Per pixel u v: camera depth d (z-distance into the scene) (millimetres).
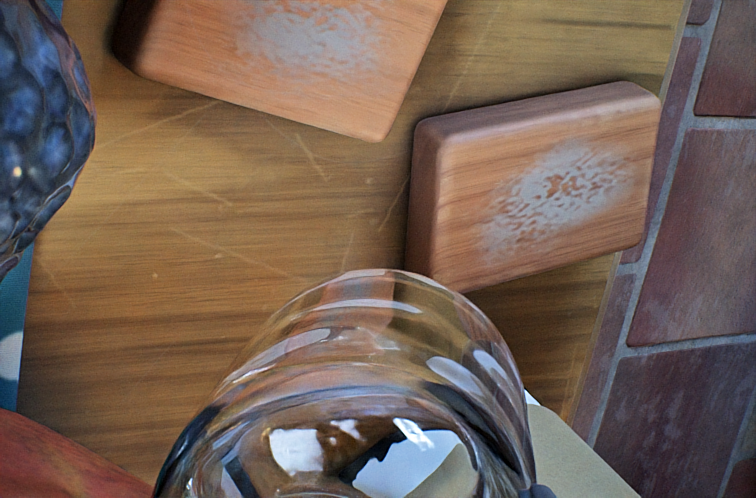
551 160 401
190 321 384
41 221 263
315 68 349
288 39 342
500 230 401
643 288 1654
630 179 419
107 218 358
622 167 416
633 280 1639
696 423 1811
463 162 385
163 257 371
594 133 405
